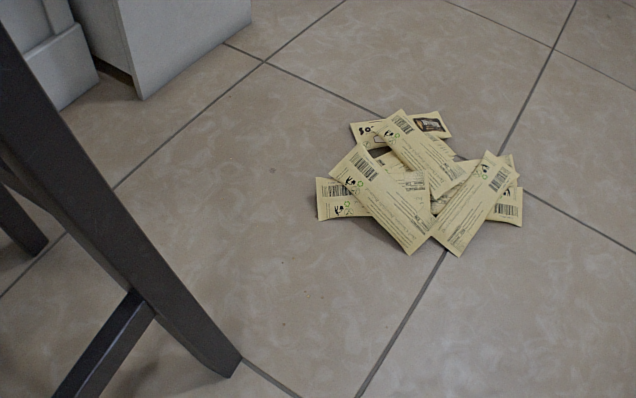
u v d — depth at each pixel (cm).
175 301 38.2
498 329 58.9
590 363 56.5
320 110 80.2
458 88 86.8
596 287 63.4
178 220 65.2
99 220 27.7
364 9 100.7
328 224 66.7
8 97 19.5
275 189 69.6
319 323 58.0
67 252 60.6
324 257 63.6
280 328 57.2
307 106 80.6
